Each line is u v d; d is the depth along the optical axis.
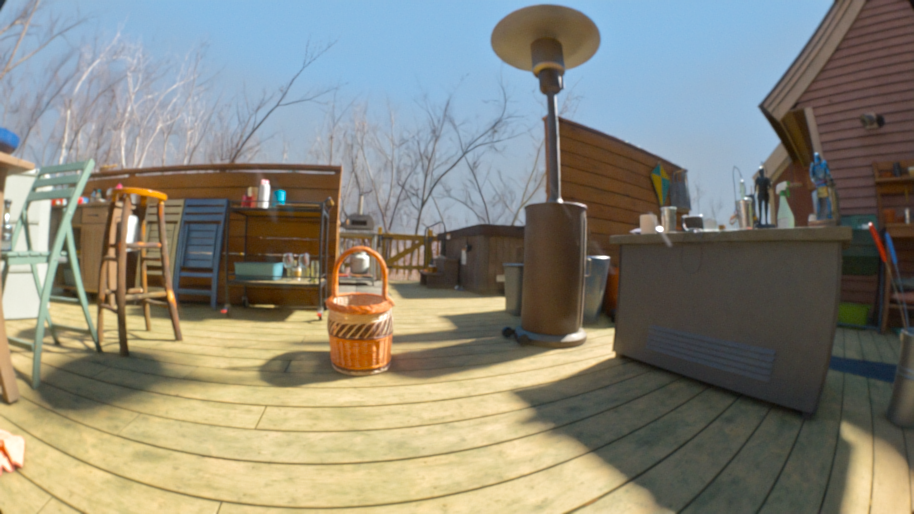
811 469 0.249
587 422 0.764
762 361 0.636
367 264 4.701
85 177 0.555
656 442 0.600
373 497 0.463
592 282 2.079
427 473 0.559
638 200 2.791
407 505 0.452
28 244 0.362
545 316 1.600
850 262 1.002
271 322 1.765
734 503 0.299
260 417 0.680
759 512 0.242
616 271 2.274
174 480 0.325
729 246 0.804
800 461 0.296
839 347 0.781
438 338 1.729
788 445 0.373
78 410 0.316
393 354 1.394
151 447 0.377
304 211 1.900
